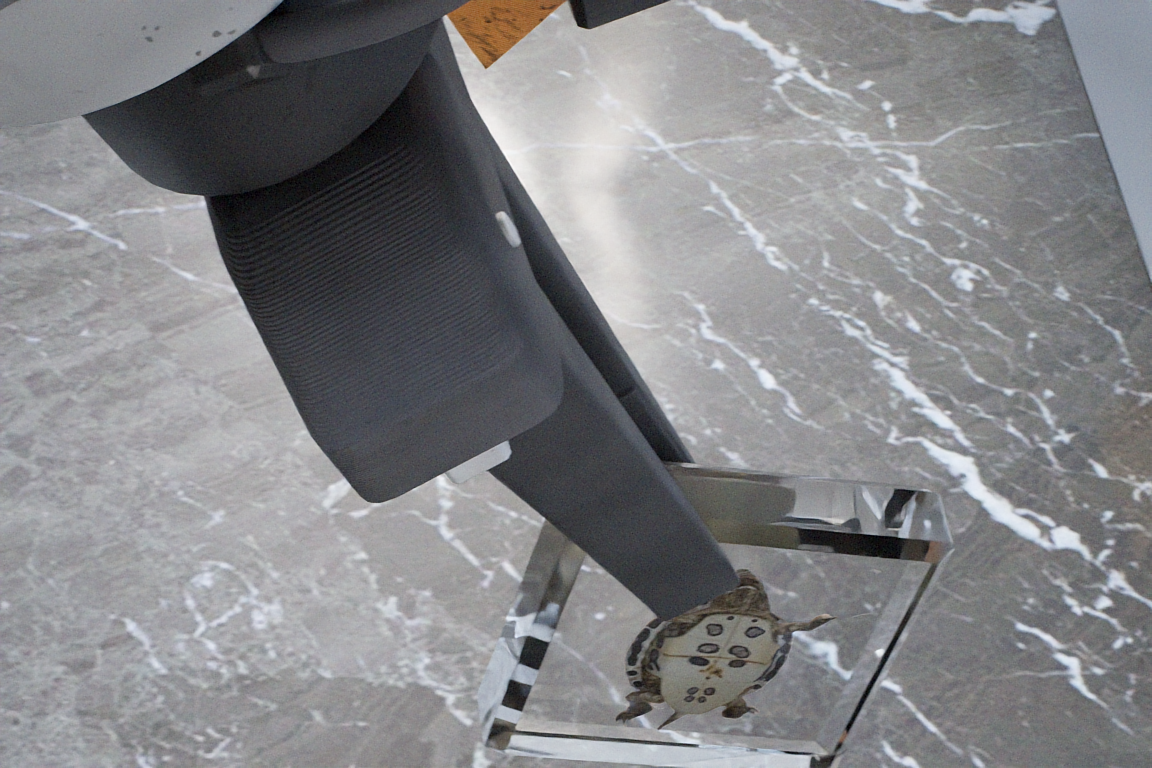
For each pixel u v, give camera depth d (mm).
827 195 1153
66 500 1004
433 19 415
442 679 979
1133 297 1142
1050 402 1100
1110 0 1187
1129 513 1071
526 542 1021
